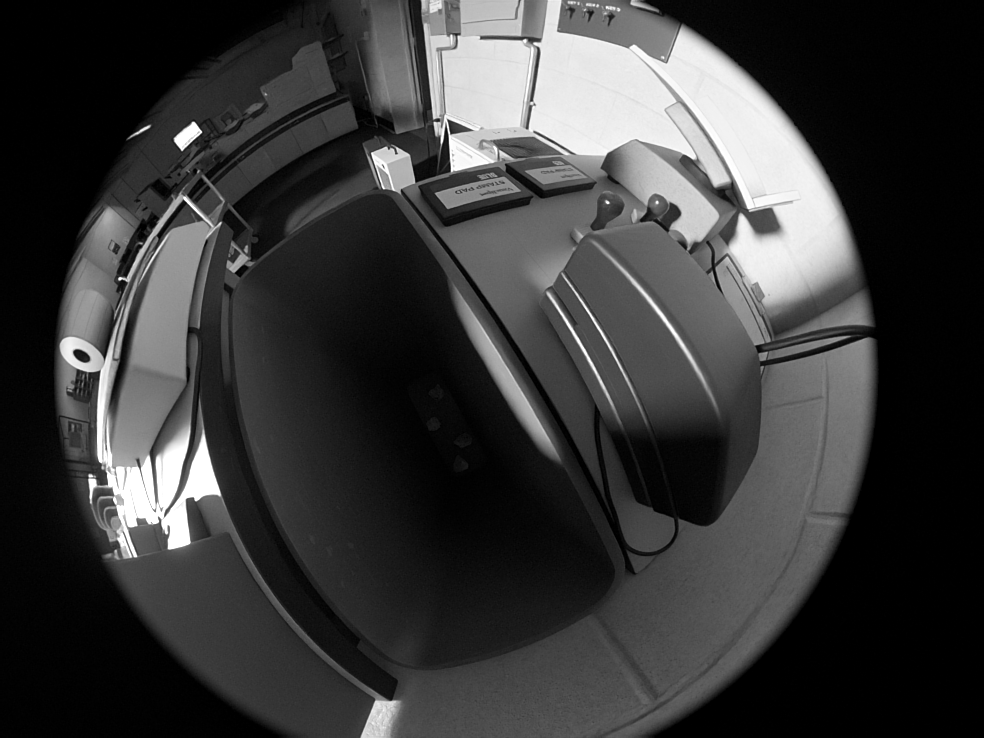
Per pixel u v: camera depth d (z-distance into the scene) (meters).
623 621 0.096
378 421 0.517
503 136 0.490
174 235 0.101
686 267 0.092
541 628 0.123
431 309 0.361
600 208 0.177
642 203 0.259
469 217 0.230
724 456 0.063
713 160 0.093
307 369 0.335
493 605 0.184
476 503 0.542
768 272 0.179
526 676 0.079
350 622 0.119
